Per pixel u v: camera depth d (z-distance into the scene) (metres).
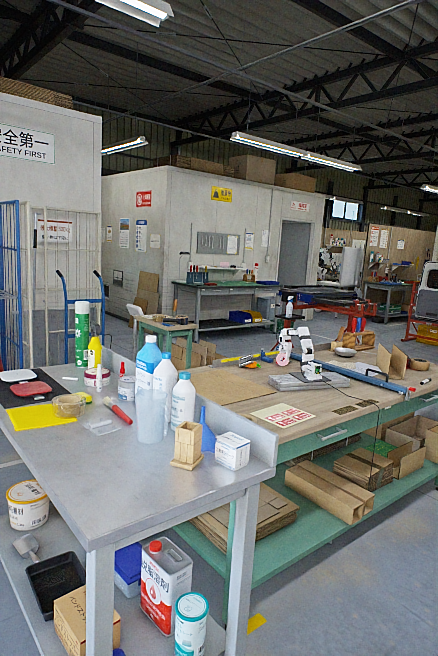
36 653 1.580
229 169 7.316
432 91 6.761
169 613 1.460
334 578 2.029
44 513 1.988
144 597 1.555
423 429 3.587
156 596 1.495
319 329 8.275
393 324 9.419
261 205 7.774
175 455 1.271
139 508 1.056
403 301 10.767
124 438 1.416
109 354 2.106
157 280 6.880
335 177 13.078
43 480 1.154
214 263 7.351
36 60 5.159
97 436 1.418
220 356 4.114
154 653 1.413
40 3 4.791
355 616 1.827
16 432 1.410
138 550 1.744
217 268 7.106
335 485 2.327
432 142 8.752
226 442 1.266
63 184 3.949
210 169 7.059
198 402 1.559
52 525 1.995
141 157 9.021
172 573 1.435
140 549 1.750
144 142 5.875
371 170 12.881
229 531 1.648
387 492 2.450
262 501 2.141
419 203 16.285
